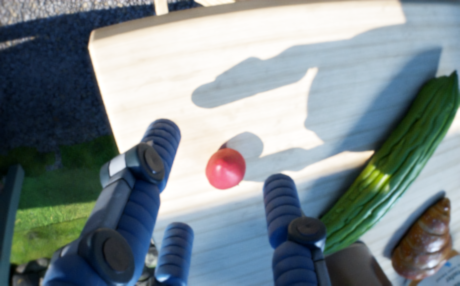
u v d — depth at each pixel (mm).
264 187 159
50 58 851
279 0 168
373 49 188
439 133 204
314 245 121
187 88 172
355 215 238
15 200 917
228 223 248
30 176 1059
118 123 172
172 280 146
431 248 332
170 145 132
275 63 177
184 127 186
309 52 178
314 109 204
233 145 204
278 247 124
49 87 902
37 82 879
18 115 917
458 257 446
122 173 104
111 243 76
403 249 352
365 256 312
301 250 118
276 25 163
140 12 857
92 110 993
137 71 158
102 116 1017
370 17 174
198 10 161
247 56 170
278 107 196
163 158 124
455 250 460
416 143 208
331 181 253
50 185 1114
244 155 211
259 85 183
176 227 173
